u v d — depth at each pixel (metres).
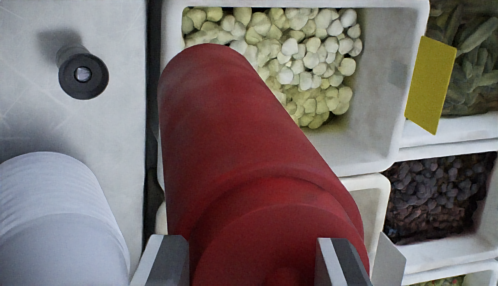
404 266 0.673
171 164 0.187
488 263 0.945
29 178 0.509
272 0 0.544
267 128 0.174
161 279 0.116
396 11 0.646
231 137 0.169
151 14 0.633
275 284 0.138
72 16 0.516
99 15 0.524
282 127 0.180
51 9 0.507
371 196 0.718
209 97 0.209
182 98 0.226
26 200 0.470
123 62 0.549
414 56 0.640
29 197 0.480
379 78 0.681
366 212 0.730
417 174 0.862
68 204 0.473
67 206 0.463
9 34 0.501
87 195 0.501
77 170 0.547
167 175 0.188
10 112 0.526
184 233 0.152
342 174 0.665
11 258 0.426
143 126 0.583
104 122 0.565
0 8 0.491
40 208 0.463
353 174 0.674
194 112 0.203
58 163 0.537
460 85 0.811
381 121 0.687
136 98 0.569
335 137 0.724
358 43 0.689
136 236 0.631
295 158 0.154
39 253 0.420
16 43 0.506
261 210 0.137
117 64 0.548
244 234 0.138
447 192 0.902
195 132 0.186
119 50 0.544
